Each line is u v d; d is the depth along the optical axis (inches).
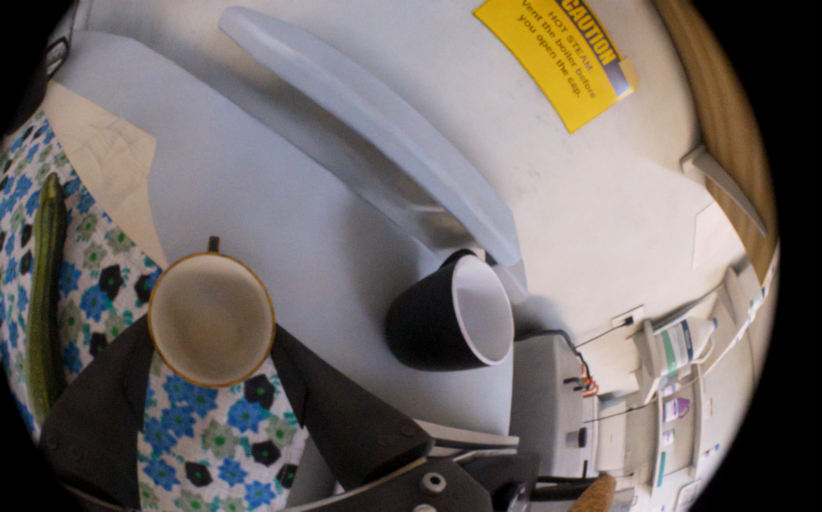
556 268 16.49
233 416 4.50
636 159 8.42
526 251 16.23
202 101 7.34
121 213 4.25
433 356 6.72
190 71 10.84
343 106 7.52
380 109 7.74
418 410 7.93
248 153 8.03
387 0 7.30
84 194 3.26
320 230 8.77
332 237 8.98
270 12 8.05
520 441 13.63
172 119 6.20
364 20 8.28
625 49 4.65
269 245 7.27
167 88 6.25
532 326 23.15
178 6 6.41
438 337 6.38
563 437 12.01
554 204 12.87
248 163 7.88
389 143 8.20
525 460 5.99
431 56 9.12
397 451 2.14
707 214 6.56
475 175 10.83
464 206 9.28
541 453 11.54
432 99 10.78
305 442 5.24
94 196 3.58
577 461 12.81
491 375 11.43
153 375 3.61
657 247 11.28
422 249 12.05
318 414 2.76
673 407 20.48
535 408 14.62
